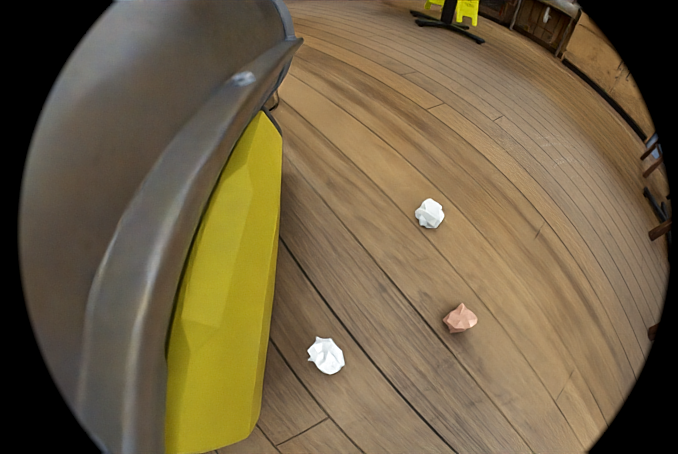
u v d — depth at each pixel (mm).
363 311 293
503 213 371
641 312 259
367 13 1036
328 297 300
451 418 225
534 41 1888
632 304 274
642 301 273
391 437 216
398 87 540
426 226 349
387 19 972
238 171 200
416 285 310
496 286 310
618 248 350
